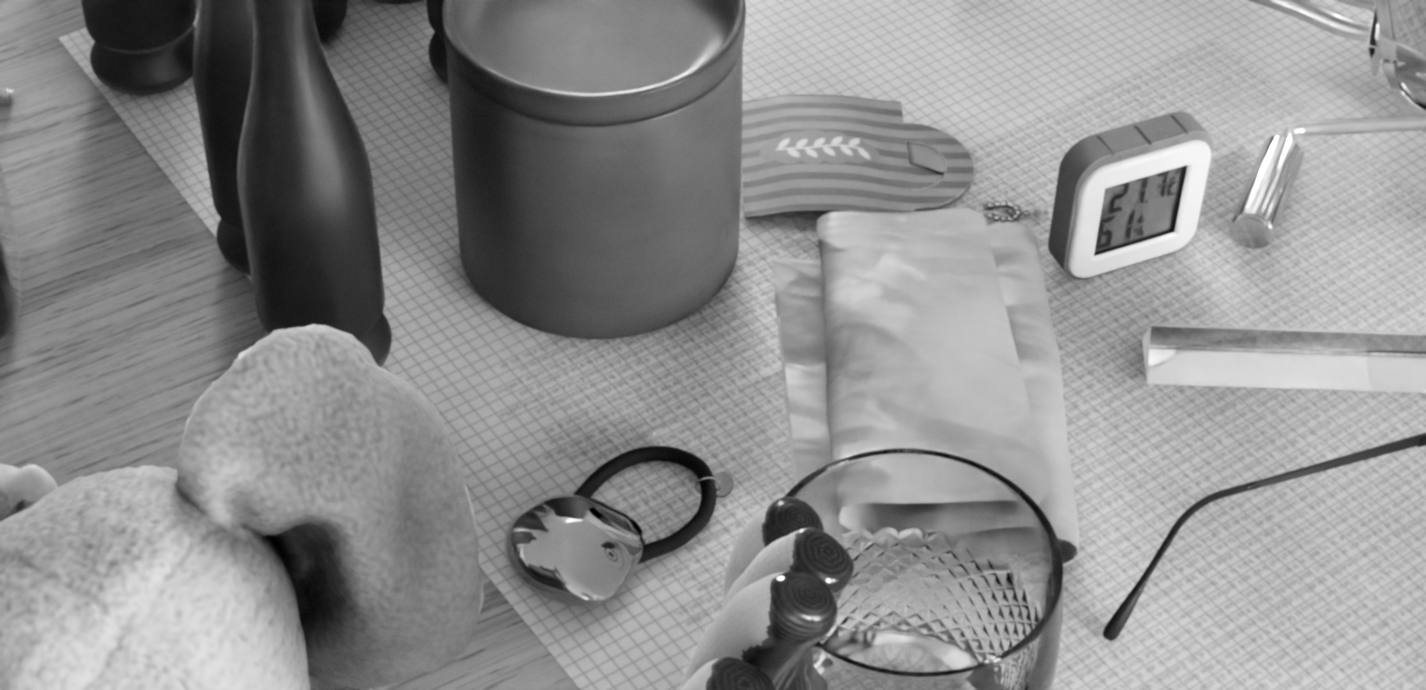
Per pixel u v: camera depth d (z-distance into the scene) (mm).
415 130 933
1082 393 837
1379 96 958
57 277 872
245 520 557
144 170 915
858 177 907
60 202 901
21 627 519
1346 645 759
